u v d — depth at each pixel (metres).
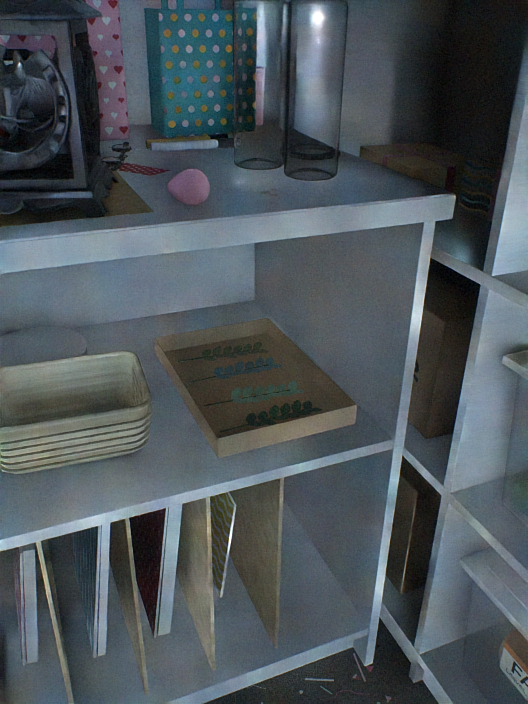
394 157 1.198
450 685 1.090
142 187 0.773
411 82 1.331
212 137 1.021
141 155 0.939
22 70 0.600
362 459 1.072
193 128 1.077
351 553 1.176
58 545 1.333
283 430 0.948
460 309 1.029
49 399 1.005
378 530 1.062
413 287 0.851
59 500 0.839
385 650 1.238
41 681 1.064
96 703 1.032
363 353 1.007
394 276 0.889
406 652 1.224
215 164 0.892
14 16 0.569
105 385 1.027
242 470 0.899
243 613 1.189
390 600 1.245
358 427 0.995
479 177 1.017
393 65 1.299
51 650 1.116
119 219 0.656
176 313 1.356
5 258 0.598
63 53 0.601
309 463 0.922
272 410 1.018
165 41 1.000
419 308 0.867
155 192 0.753
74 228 0.627
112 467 0.901
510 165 0.744
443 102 1.394
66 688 0.967
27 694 1.044
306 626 1.166
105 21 0.963
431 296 1.074
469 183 1.038
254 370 1.135
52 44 0.947
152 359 1.178
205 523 0.939
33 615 1.049
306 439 0.965
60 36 0.594
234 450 0.927
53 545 1.333
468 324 1.001
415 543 1.201
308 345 1.196
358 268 0.977
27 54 0.719
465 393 0.893
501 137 1.254
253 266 1.388
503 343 0.868
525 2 1.146
